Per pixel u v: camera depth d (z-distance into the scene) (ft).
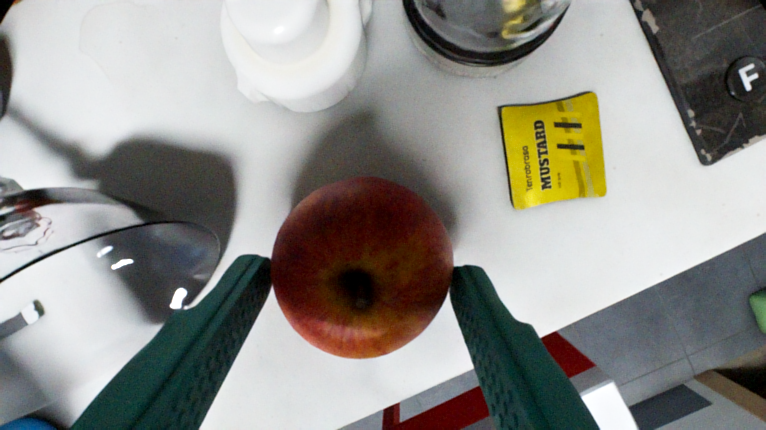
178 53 0.496
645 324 3.372
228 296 0.291
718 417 2.935
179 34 0.492
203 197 0.522
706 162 0.466
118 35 0.497
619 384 3.467
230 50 0.409
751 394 2.932
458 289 0.363
